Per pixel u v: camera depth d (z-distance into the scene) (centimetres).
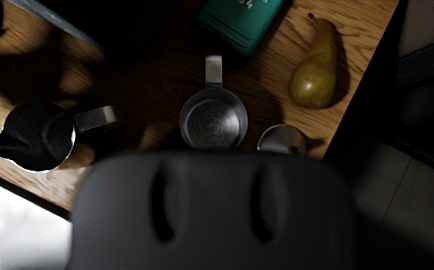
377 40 39.6
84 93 36.5
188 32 37.7
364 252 131.4
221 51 38.0
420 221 133.8
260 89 38.2
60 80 36.3
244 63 38.1
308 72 32.9
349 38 39.3
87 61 36.6
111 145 36.6
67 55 36.4
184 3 37.7
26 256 36.4
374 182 132.6
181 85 37.4
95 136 33.0
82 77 36.5
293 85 34.2
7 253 36.3
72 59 36.5
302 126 38.5
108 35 27.8
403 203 133.4
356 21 39.5
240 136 36.8
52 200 35.8
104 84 36.7
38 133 34.8
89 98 36.5
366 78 74.3
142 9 30.6
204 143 37.4
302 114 38.6
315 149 38.6
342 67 39.2
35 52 36.2
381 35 39.7
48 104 31.7
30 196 37.9
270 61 38.4
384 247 132.2
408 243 133.1
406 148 134.2
